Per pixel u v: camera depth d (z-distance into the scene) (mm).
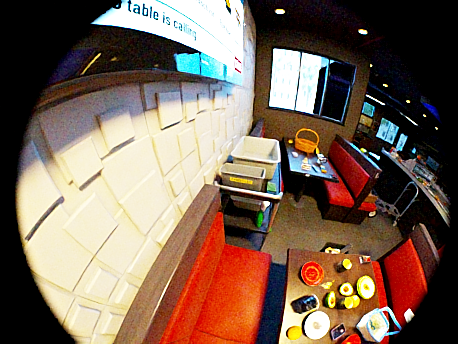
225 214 1247
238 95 1219
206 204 616
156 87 314
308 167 1531
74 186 162
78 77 63
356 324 312
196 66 321
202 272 553
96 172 207
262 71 1871
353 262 623
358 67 1145
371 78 1719
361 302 403
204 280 594
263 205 981
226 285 824
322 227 1714
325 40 1080
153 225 462
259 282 840
